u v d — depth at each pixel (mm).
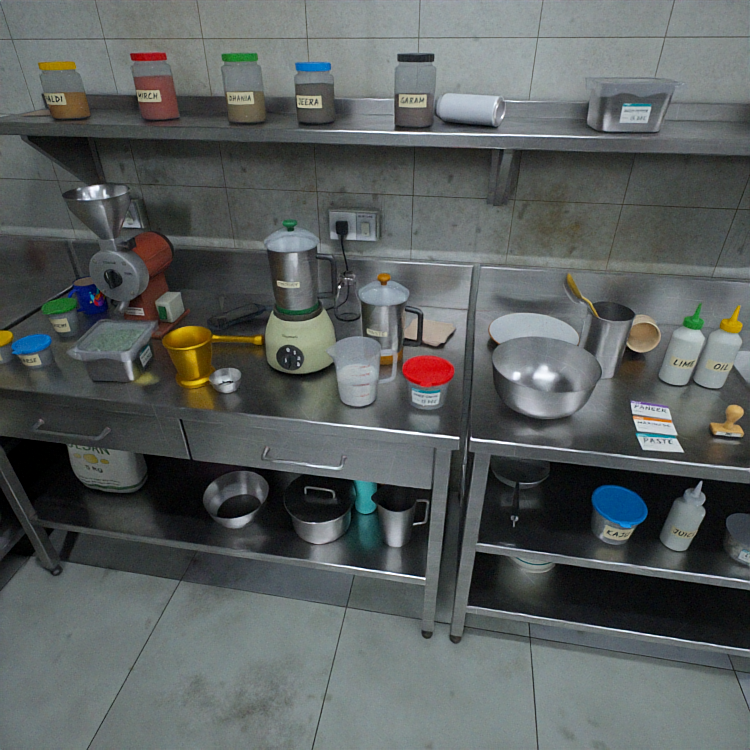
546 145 1189
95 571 1887
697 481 1582
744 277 1546
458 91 1415
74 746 1426
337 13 1367
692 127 1260
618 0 1253
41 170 1756
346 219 1615
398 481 1315
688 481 1582
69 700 1524
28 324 1653
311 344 1352
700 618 1513
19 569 1896
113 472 1720
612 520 1330
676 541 1354
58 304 1562
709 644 1450
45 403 1365
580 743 1426
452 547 1967
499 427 1216
